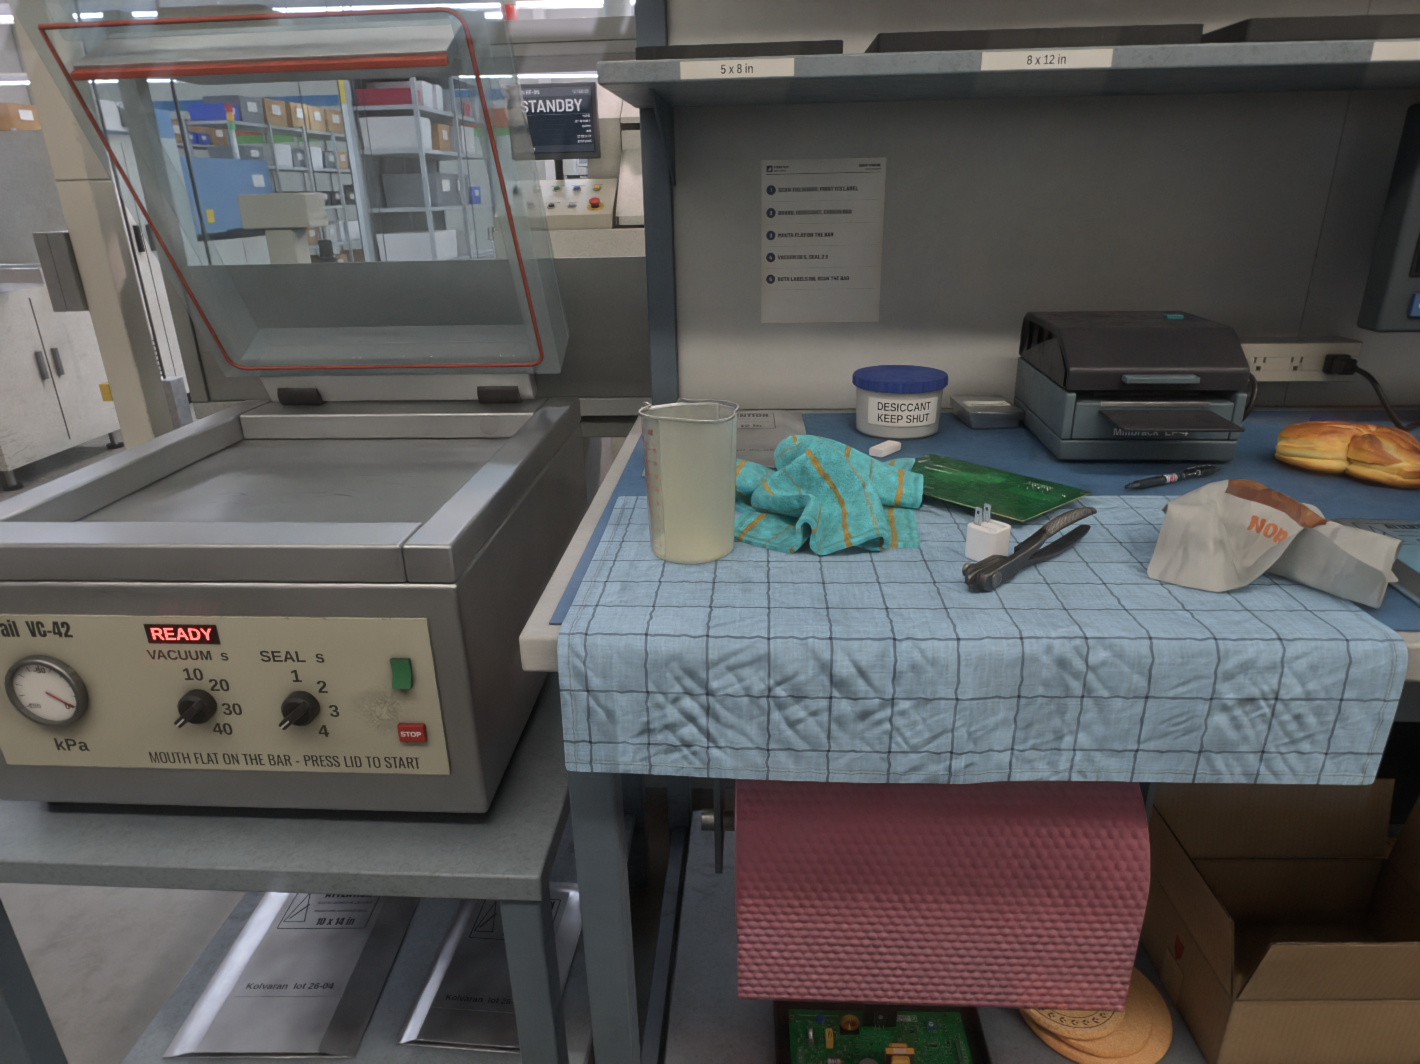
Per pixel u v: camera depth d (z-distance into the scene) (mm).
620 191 3193
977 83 974
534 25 1272
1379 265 1034
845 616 684
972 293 1256
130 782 886
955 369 1297
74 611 816
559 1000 924
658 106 1009
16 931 1575
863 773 687
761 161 1209
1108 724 659
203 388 1473
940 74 891
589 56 1300
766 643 657
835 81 928
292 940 1314
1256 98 1145
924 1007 1195
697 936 1322
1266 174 1177
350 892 842
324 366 1251
